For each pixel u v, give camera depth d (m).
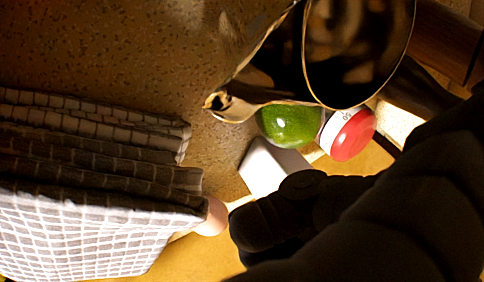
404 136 0.265
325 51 0.107
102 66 0.112
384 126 0.299
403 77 0.154
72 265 0.107
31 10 0.068
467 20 0.070
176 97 0.150
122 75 0.122
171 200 0.108
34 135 0.075
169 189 0.108
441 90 0.134
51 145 0.079
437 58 0.094
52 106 0.100
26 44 0.077
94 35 0.098
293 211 0.053
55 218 0.073
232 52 0.054
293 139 0.147
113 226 0.097
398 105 0.171
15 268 0.080
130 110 0.133
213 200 0.218
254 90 0.057
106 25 0.099
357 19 0.092
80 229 0.090
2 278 0.092
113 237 0.117
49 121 0.088
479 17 0.100
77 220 0.081
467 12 0.102
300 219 0.052
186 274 0.256
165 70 0.134
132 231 0.124
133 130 0.120
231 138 0.200
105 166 0.094
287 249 0.061
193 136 0.179
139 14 0.104
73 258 0.104
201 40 0.132
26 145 0.068
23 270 0.085
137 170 0.106
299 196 0.053
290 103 0.062
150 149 0.132
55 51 0.090
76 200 0.073
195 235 0.292
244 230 0.052
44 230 0.077
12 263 0.077
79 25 0.090
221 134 0.192
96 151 0.099
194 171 0.132
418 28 0.096
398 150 0.316
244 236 0.052
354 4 0.090
